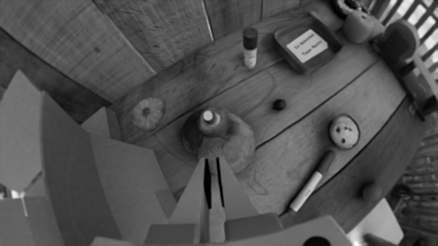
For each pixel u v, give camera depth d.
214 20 0.357
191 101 0.362
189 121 0.297
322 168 0.270
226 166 0.097
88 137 0.159
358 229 0.334
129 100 0.384
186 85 0.376
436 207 0.460
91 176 0.129
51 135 0.083
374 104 0.309
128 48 0.296
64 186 0.078
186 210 0.060
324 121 0.315
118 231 0.124
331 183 0.274
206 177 0.090
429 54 0.413
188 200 0.067
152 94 0.380
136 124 0.359
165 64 0.399
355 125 0.273
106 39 0.247
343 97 0.325
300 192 0.270
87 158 0.137
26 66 0.154
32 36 0.132
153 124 0.353
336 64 0.352
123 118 0.370
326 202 0.264
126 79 0.362
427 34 0.375
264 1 0.369
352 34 0.342
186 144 0.287
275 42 0.364
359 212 0.243
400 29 0.249
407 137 0.268
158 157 0.331
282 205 0.276
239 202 0.063
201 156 0.274
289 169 0.296
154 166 0.303
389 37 0.288
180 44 0.370
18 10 0.082
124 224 0.144
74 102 0.305
